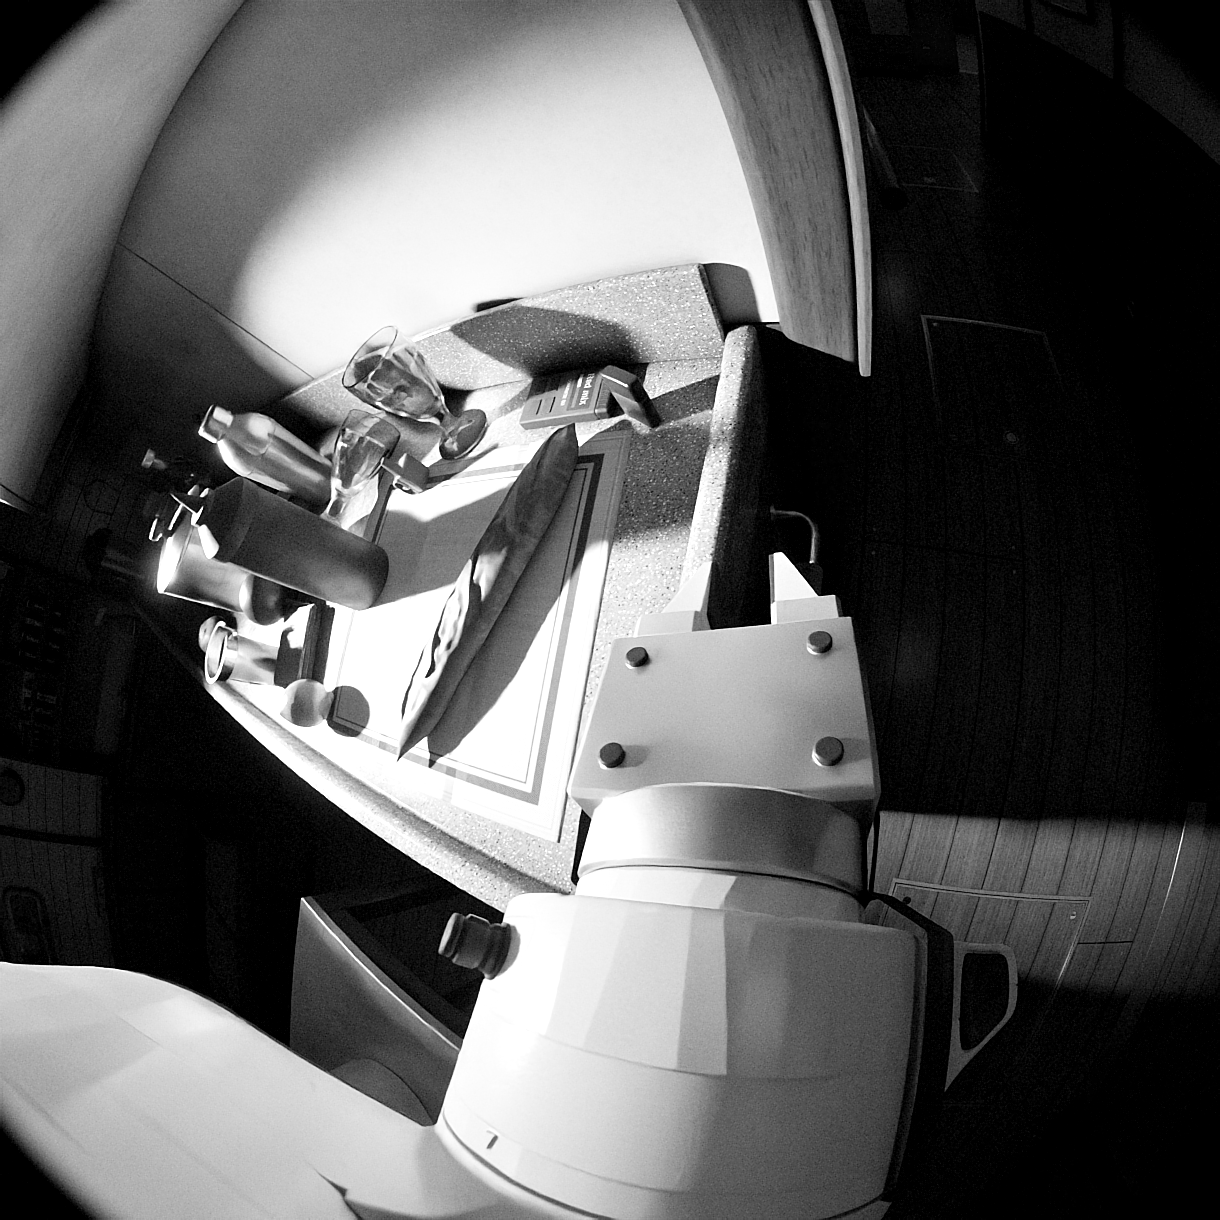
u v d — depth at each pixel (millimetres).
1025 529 952
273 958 1399
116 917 967
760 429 375
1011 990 64
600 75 150
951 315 1163
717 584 167
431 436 509
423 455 504
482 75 150
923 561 1064
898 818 935
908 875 883
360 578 438
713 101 157
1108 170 431
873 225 169
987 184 1178
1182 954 377
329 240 290
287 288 350
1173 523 663
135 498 1311
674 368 388
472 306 378
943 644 995
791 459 521
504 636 383
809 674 99
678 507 349
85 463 1052
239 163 182
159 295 323
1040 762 809
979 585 984
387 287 356
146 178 152
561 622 364
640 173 220
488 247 303
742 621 417
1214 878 400
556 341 394
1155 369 628
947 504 1065
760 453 382
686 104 163
